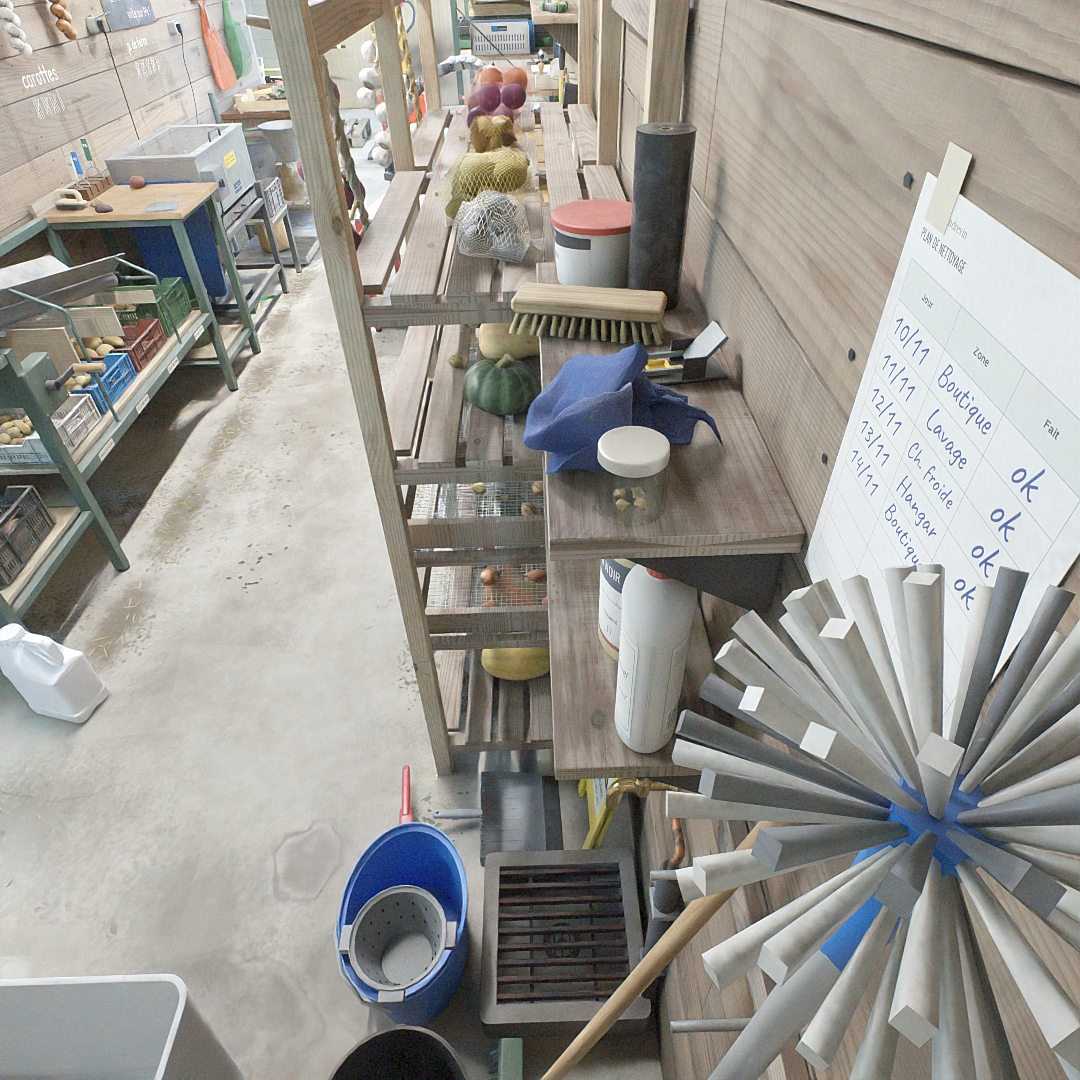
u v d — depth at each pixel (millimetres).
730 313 785
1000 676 339
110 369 2781
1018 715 220
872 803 244
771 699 217
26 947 1714
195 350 3753
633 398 683
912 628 218
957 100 359
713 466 647
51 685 2065
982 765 229
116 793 2017
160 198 3360
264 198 4402
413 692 2257
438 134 1984
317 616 2518
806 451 576
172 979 880
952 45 363
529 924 1702
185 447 3371
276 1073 1512
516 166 1316
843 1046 546
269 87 5734
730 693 274
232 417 3566
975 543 352
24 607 2185
